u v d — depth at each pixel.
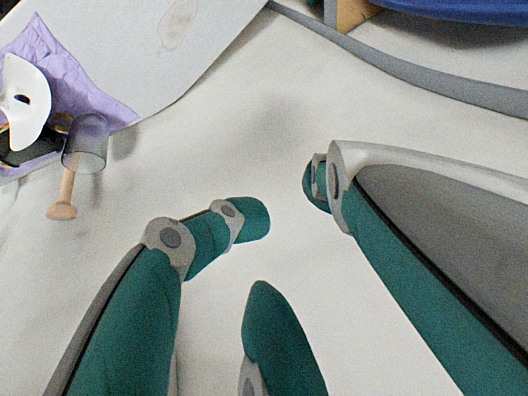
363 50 0.284
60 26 0.296
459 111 0.200
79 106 0.399
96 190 0.398
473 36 0.245
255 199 0.078
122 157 0.439
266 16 0.554
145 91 0.409
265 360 0.055
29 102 0.369
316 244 0.177
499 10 0.189
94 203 0.372
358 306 0.151
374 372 0.141
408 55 0.260
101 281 0.249
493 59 0.222
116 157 0.449
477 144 0.182
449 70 0.227
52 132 0.413
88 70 0.354
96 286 0.248
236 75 0.450
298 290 0.165
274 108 0.338
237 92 0.412
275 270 0.178
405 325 0.144
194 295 0.194
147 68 0.376
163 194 0.322
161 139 0.424
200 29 0.349
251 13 0.349
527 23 0.191
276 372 0.054
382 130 0.215
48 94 0.308
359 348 0.145
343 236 0.173
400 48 0.273
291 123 0.300
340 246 0.170
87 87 0.374
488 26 0.248
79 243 0.312
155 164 0.381
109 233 0.304
